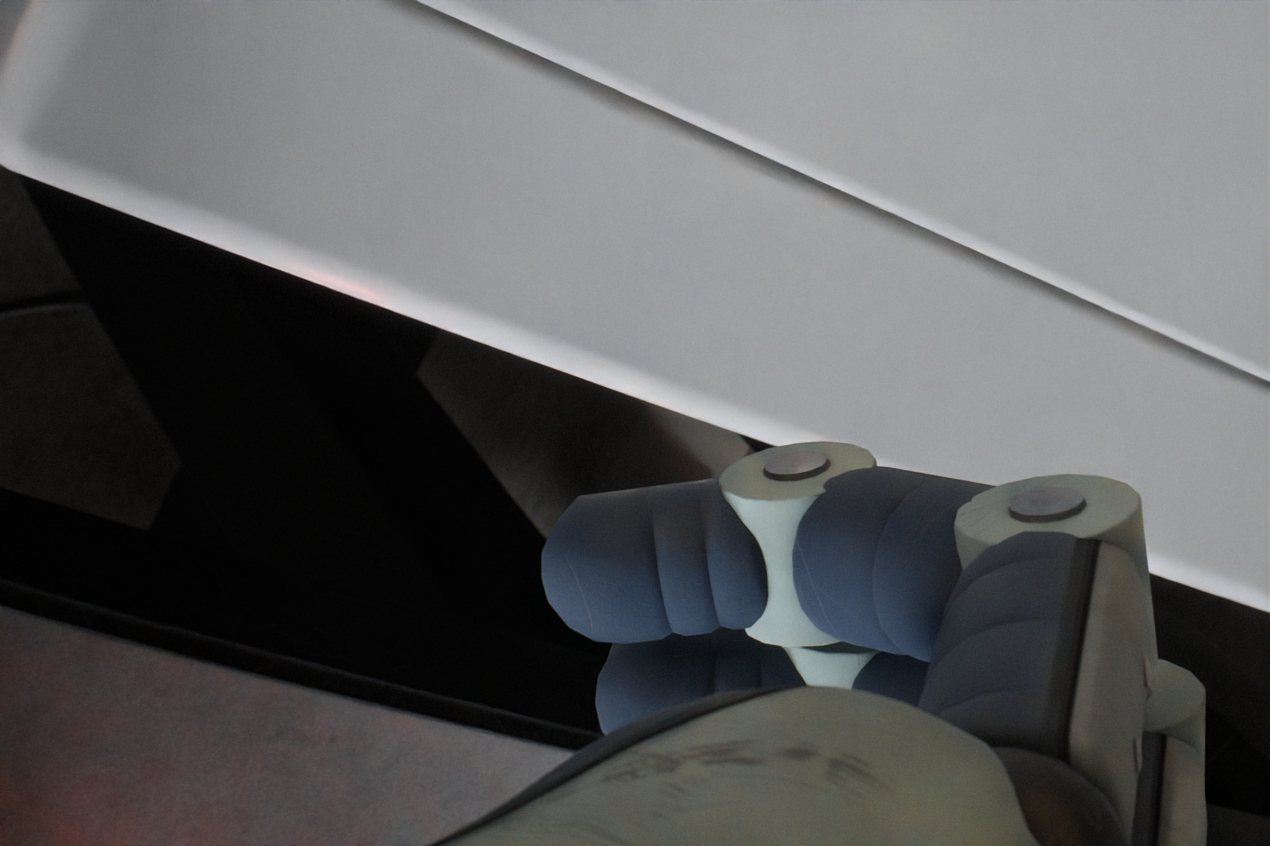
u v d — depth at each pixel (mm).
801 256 351
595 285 333
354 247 309
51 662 356
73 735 364
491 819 128
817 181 347
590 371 340
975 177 362
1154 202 385
